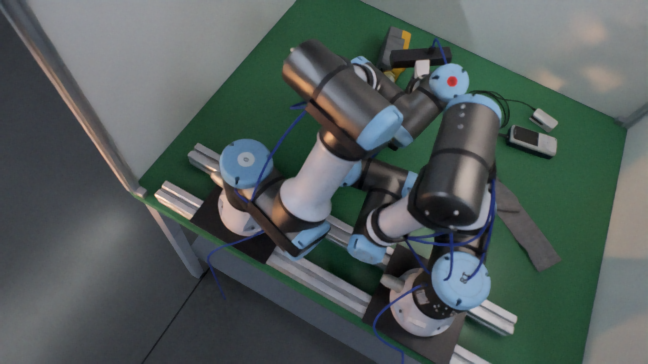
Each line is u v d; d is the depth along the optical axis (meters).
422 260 0.867
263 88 1.082
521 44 1.133
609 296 0.877
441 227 0.526
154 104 0.841
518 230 0.973
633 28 0.969
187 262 1.385
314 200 0.629
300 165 0.990
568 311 0.900
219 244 0.889
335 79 0.537
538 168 1.064
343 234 0.880
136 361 1.451
